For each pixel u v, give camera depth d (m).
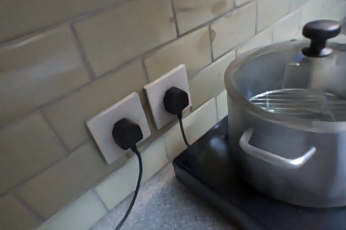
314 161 0.238
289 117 0.225
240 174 0.350
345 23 0.851
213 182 0.348
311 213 0.287
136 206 0.413
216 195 0.338
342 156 0.227
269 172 0.283
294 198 0.287
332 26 0.238
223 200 0.330
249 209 0.305
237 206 0.316
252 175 0.314
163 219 0.385
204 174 0.362
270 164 0.273
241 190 0.329
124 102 0.332
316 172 0.247
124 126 0.320
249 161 0.303
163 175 0.457
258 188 0.318
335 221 0.275
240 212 0.311
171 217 0.385
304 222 0.280
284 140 0.239
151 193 0.429
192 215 0.381
